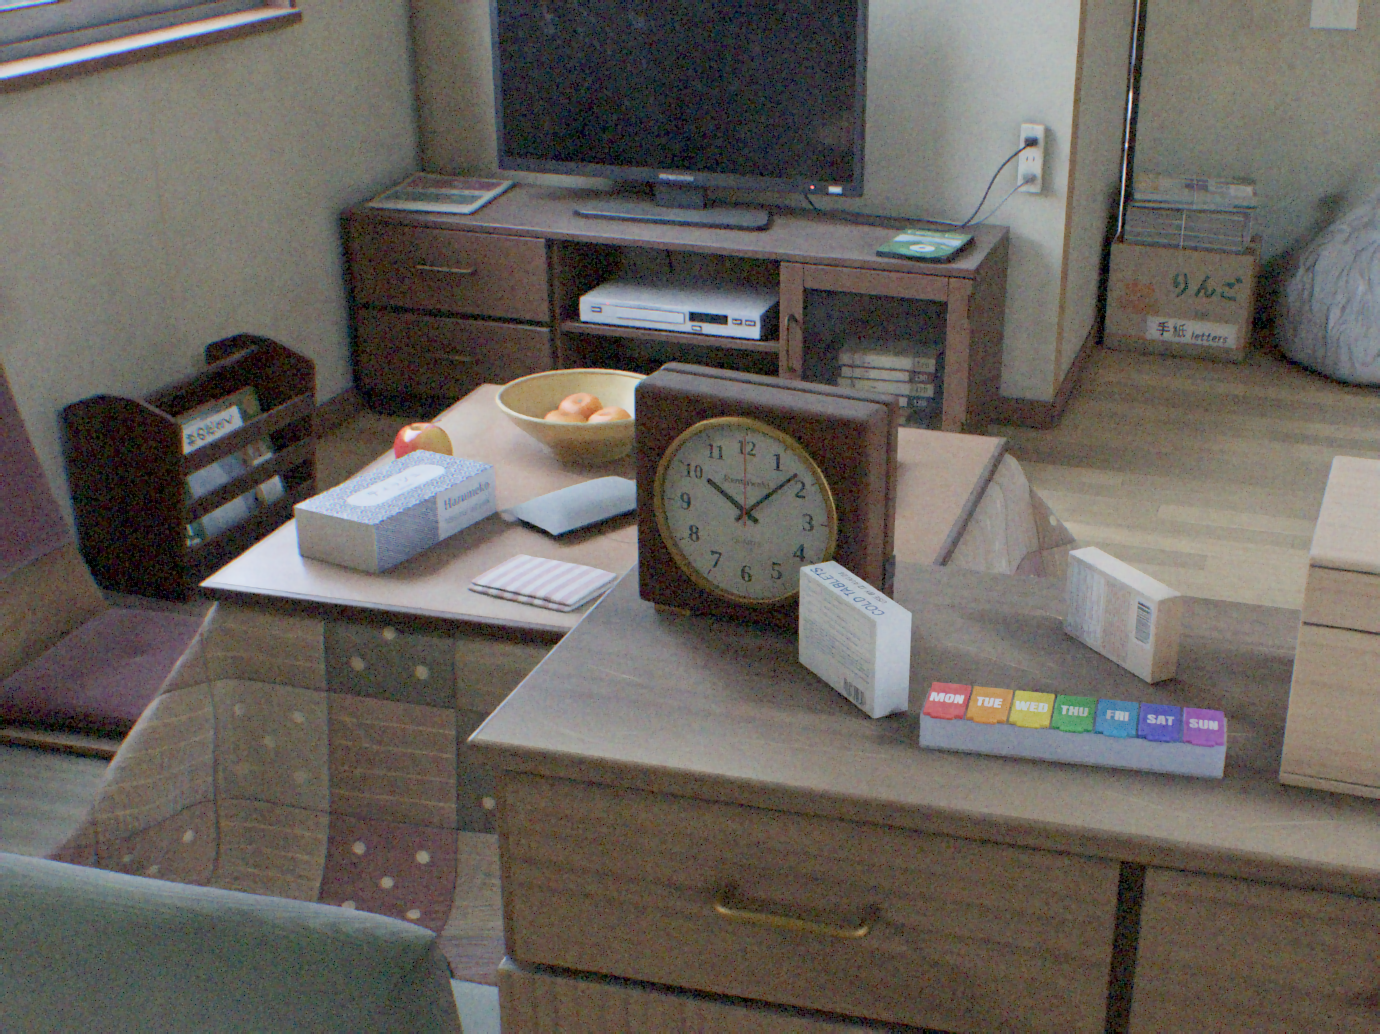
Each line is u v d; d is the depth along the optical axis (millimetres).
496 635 2124
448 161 4034
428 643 2149
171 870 2255
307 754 2226
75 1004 1317
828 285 3544
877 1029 1192
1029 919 1131
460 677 2154
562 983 1228
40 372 2921
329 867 2240
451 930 2202
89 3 3012
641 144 3710
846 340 3962
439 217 3677
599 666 1259
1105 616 1290
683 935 1192
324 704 2203
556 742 1163
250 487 3130
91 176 2981
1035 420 3972
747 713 1207
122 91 3029
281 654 2194
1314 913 1087
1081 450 3868
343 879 2234
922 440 2723
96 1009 1315
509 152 3767
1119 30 4278
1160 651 1258
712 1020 1213
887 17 3713
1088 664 1290
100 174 3002
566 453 2585
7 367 2845
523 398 2658
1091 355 4477
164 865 2252
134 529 3007
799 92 3612
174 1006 1295
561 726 1182
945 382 3570
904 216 3812
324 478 3568
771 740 1175
